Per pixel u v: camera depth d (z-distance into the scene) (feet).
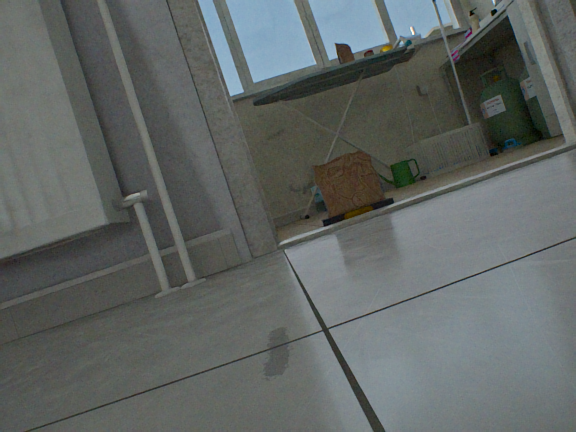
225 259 2.278
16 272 2.237
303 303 0.847
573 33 2.338
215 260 2.274
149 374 0.690
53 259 2.251
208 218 2.309
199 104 2.349
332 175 2.992
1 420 0.695
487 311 0.481
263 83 8.304
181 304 1.446
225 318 0.955
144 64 2.316
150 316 1.396
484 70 8.600
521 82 6.540
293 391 0.443
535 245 0.689
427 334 0.475
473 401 0.314
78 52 2.296
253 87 8.288
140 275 2.248
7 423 0.666
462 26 8.706
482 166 4.533
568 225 0.745
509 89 7.248
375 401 0.365
